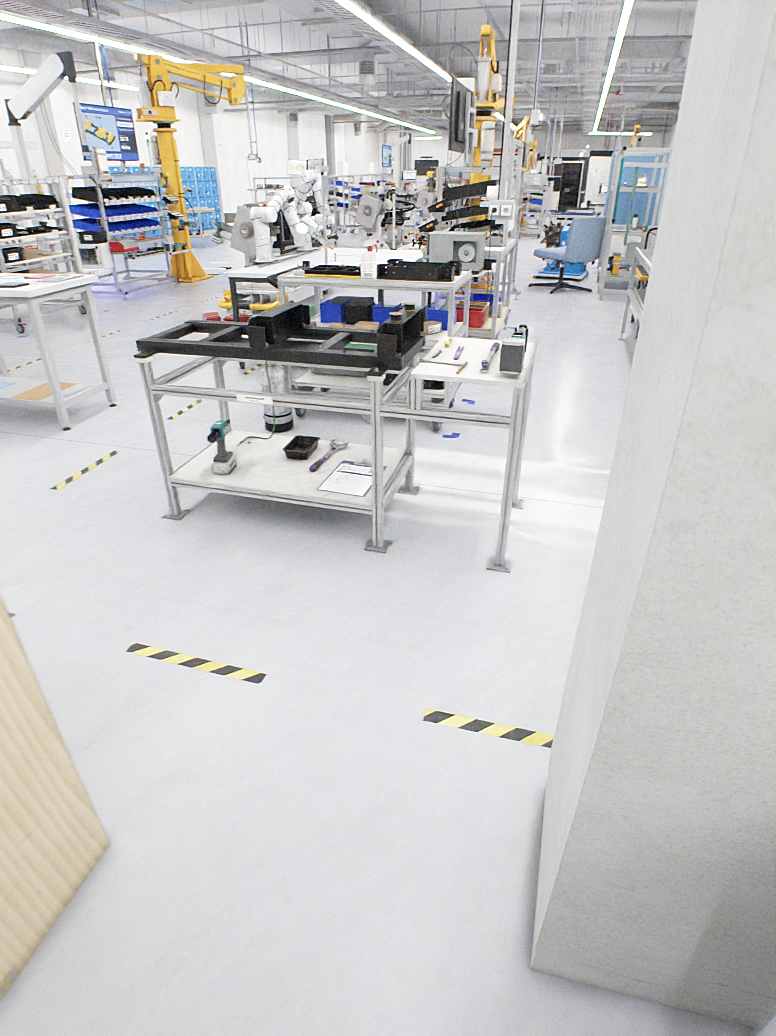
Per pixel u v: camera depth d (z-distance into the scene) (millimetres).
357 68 17739
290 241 7122
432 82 15770
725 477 603
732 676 719
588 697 985
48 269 7647
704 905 952
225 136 18250
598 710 854
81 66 12577
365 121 24764
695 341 570
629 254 9454
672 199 815
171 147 8539
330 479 2722
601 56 9243
